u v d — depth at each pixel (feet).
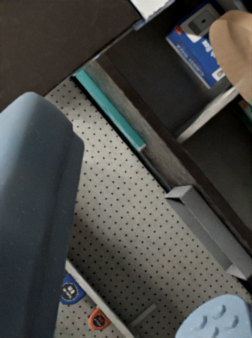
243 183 6.267
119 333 6.031
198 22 5.550
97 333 5.999
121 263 6.080
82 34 3.914
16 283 0.175
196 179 5.079
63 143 0.263
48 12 3.899
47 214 0.216
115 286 6.056
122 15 3.926
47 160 0.242
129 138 5.764
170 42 5.797
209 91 6.276
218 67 5.526
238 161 6.274
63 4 3.904
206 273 6.202
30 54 3.897
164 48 6.234
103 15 3.919
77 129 6.101
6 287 0.170
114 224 6.095
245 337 0.317
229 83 6.314
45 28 3.900
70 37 3.910
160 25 6.244
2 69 3.889
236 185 6.254
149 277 6.113
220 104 5.227
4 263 0.176
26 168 0.229
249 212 6.257
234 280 6.242
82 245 6.034
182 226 6.196
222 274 6.227
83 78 5.675
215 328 0.337
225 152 6.259
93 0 3.914
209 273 6.207
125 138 6.233
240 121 6.305
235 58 4.722
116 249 6.082
